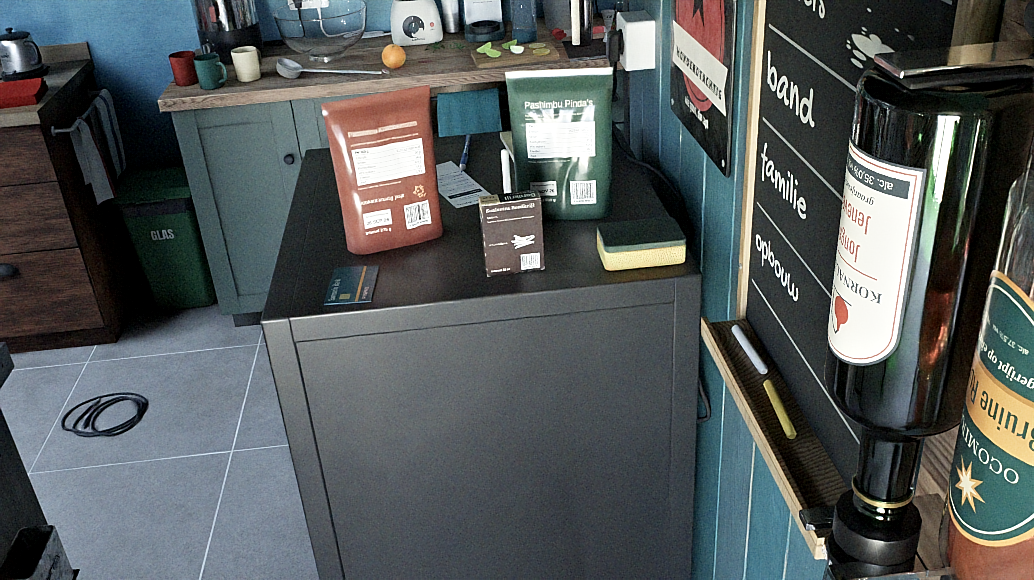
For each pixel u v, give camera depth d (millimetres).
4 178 3076
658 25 1333
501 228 1087
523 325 1099
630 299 1094
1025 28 429
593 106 1159
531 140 1179
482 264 1142
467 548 1257
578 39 1221
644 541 1282
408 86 3035
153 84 3551
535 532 1255
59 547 1680
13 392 3234
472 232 1219
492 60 3070
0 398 3207
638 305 1099
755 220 950
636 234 1113
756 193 938
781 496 1004
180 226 3473
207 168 3145
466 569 1275
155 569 2472
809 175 794
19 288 3268
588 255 1144
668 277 1086
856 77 685
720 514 1273
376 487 1193
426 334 1092
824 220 772
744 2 960
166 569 2470
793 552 984
